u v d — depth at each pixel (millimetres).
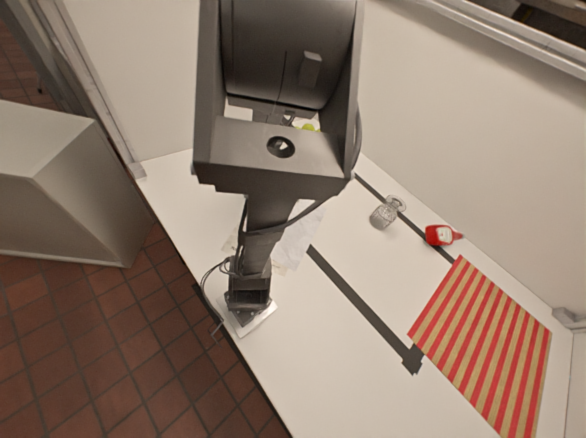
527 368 631
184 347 1123
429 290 713
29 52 1248
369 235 791
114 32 491
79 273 1206
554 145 615
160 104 659
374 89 914
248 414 1032
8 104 809
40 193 757
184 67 630
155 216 1504
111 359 1033
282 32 110
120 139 629
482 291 756
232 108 831
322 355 533
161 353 1088
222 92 130
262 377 481
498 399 564
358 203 875
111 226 1060
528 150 658
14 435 845
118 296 1185
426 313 658
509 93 635
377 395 511
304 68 116
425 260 783
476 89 683
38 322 1050
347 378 517
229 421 1004
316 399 480
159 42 554
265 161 108
